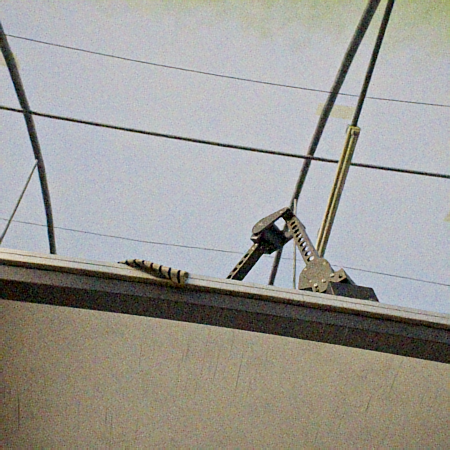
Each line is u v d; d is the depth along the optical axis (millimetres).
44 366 835
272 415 878
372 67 2159
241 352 813
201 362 825
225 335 797
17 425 899
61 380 849
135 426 898
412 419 868
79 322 791
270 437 903
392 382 832
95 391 860
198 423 892
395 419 870
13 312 783
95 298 720
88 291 714
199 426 895
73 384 853
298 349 806
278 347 806
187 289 752
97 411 882
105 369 837
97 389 858
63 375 844
